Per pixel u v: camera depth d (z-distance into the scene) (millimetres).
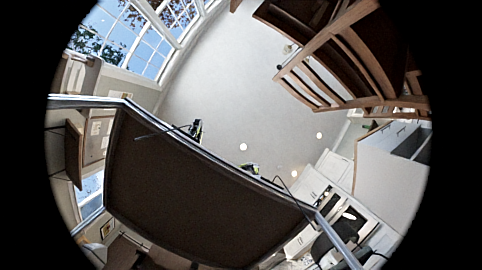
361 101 410
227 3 2025
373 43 248
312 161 2832
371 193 689
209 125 2574
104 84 977
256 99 2512
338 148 2637
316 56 535
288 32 508
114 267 1483
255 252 749
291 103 2551
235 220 668
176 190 616
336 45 520
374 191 656
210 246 717
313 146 2758
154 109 2372
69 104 209
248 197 637
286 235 720
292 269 1724
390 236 569
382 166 577
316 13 429
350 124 2557
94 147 1171
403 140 497
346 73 541
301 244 1789
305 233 1898
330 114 2627
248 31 2219
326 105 638
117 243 2130
